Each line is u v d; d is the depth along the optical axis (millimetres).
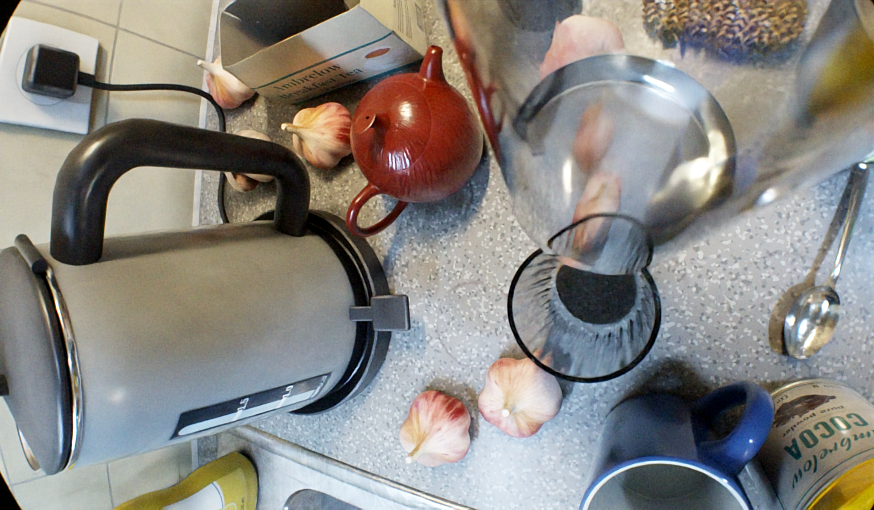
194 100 415
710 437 203
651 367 262
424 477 331
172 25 380
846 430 158
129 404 180
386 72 329
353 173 351
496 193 301
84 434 166
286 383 266
